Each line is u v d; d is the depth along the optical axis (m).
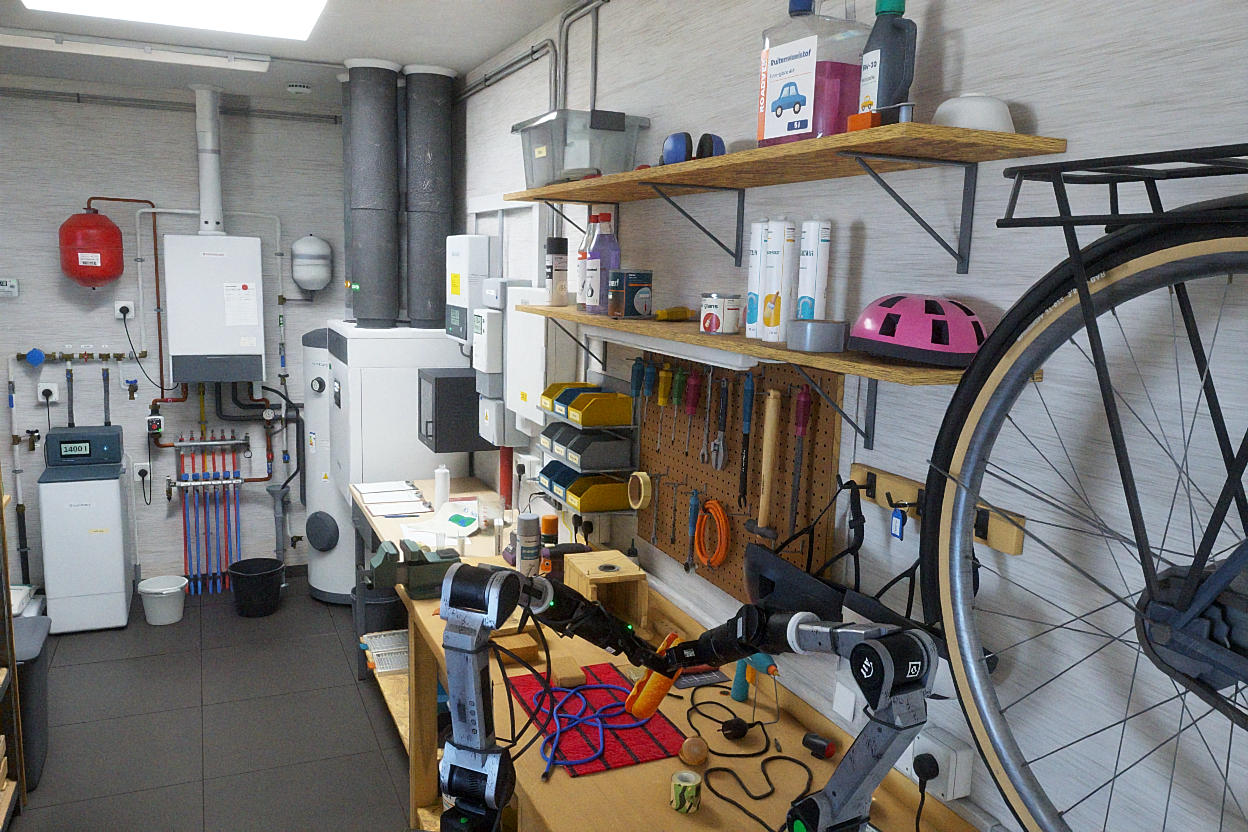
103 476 4.496
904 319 1.367
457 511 3.553
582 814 1.615
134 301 4.925
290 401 5.047
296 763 3.477
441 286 4.218
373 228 4.061
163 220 4.917
